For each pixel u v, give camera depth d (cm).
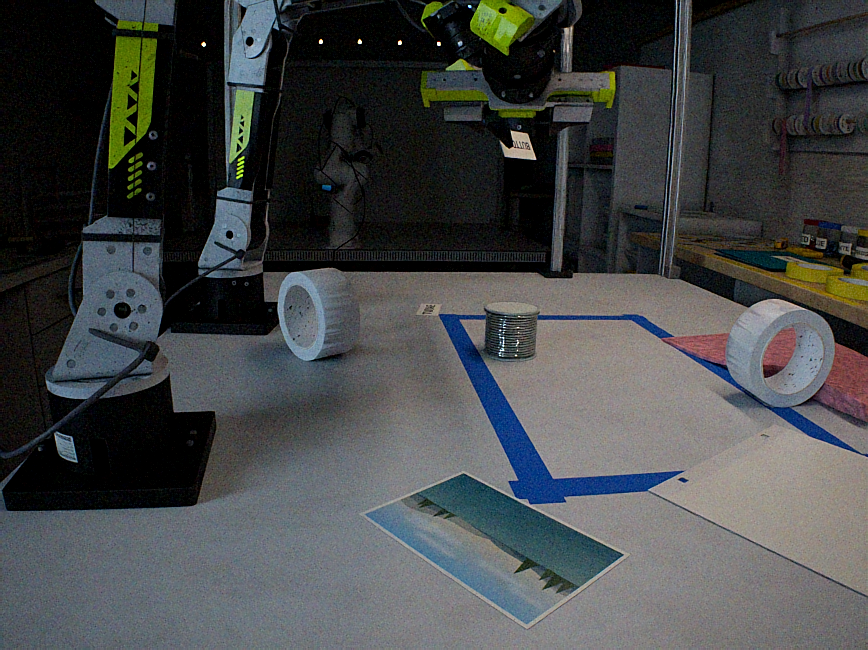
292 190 399.4
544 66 53.2
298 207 402.5
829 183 164.0
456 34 72.9
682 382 69.9
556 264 134.2
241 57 79.4
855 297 100.7
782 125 172.6
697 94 226.4
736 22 206.5
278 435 54.9
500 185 405.3
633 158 231.6
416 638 31.1
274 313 91.7
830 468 48.4
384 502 44.4
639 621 32.1
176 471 44.6
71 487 41.3
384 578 36.0
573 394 66.0
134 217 41.2
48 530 38.5
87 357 42.2
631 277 136.1
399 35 460.0
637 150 230.9
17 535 37.5
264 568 36.5
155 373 45.0
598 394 66.1
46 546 36.8
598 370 73.8
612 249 240.4
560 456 51.9
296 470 48.7
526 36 48.0
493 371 73.0
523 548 39.0
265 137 84.8
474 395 65.4
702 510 42.9
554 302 109.5
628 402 63.9
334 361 75.5
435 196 407.2
